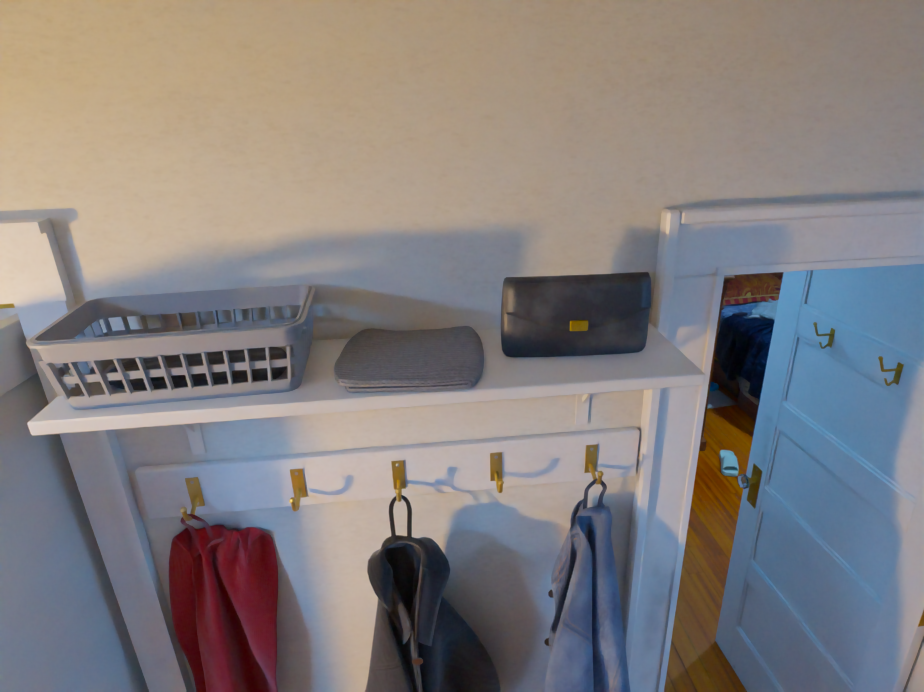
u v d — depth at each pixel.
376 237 0.916
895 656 1.690
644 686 1.363
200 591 1.106
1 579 0.874
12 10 0.755
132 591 1.106
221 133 0.836
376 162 0.873
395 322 0.974
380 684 1.092
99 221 0.864
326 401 0.775
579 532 1.103
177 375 0.811
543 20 0.824
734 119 0.904
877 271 1.657
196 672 1.176
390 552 1.069
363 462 1.050
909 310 1.564
